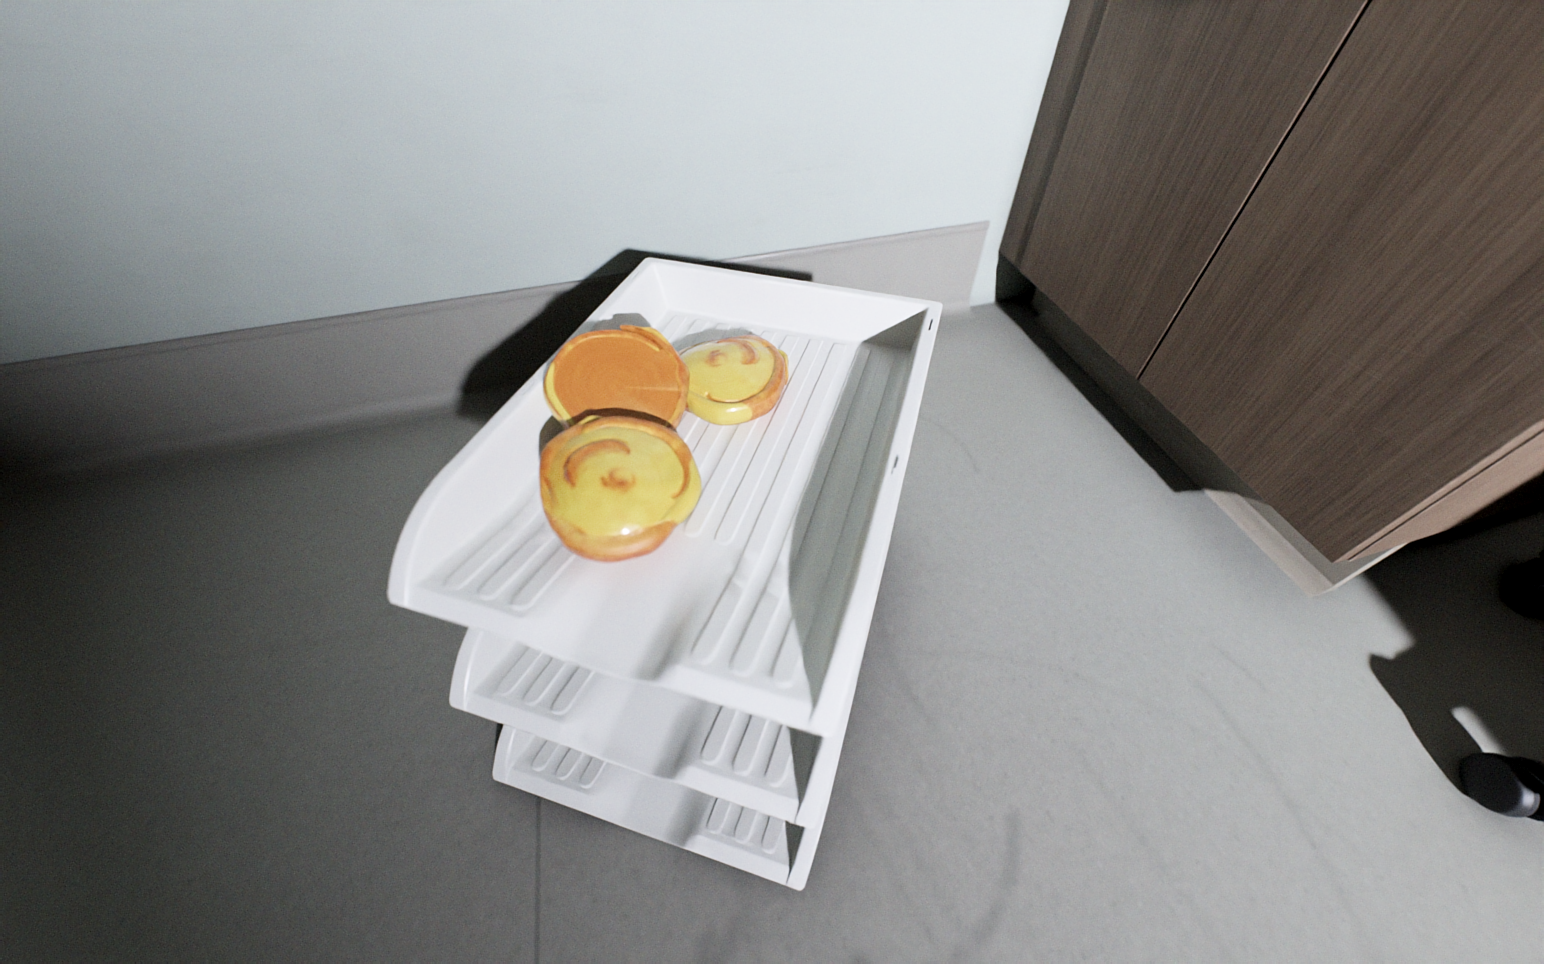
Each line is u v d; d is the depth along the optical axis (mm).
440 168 603
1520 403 374
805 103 658
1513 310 368
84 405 677
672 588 353
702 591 348
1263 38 471
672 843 450
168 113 512
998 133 754
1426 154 391
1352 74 420
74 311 605
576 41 556
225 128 530
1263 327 525
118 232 565
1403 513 452
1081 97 668
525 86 571
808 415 457
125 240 572
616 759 391
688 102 623
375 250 644
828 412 461
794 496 402
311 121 544
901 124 708
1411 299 417
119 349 643
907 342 511
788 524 386
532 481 412
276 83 517
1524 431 376
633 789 479
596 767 479
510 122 590
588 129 615
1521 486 489
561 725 391
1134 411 792
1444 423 415
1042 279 809
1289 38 453
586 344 414
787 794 363
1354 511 486
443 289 699
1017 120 748
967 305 963
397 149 580
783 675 301
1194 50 528
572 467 356
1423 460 432
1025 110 741
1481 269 378
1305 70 448
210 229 585
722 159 678
